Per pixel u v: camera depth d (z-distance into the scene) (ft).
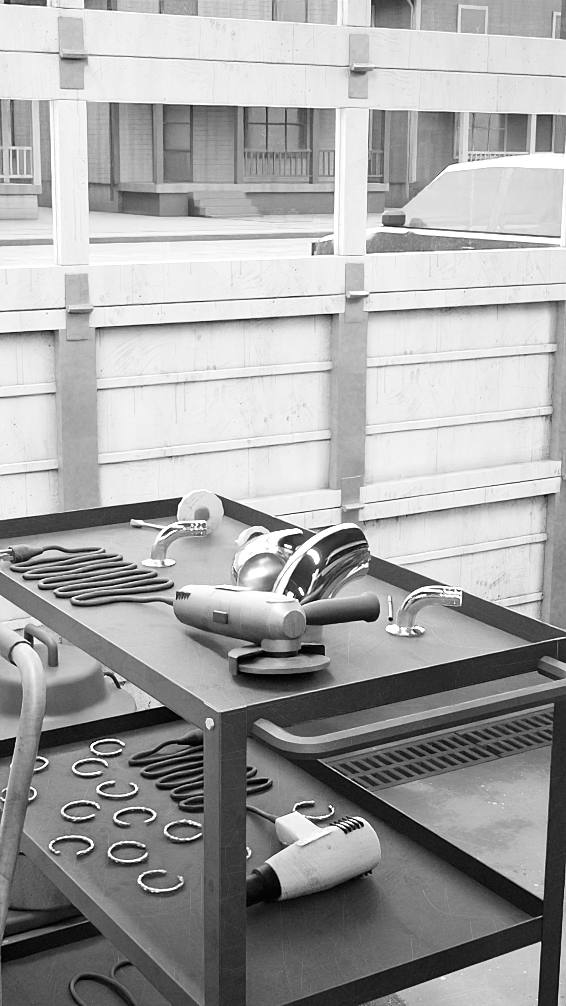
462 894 6.555
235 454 12.251
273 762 7.957
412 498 13.196
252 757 8.020
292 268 12.059
